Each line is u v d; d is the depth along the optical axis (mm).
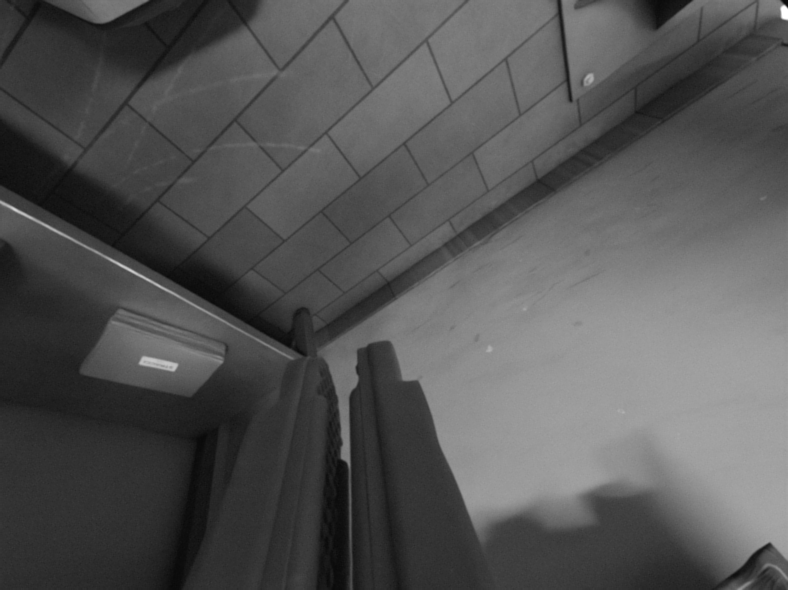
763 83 644
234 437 1037
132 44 508
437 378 721
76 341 586
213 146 624
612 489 466
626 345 545
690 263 555
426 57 600
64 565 612
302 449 60
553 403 563
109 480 734
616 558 431
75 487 682
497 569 493
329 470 74
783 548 365
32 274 485
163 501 797
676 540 411
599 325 585
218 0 495
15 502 606
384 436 58
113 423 803
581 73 671
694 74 731
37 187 611
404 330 851
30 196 619
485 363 674
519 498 522
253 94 581
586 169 764
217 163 646
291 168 684
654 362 512
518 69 649
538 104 705
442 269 885
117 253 510
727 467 418
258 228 761
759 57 670
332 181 722
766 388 434
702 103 696
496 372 650
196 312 599
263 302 921
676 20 645
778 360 441
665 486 439
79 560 631
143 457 814
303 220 773
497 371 650
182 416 819
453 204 833
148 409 768
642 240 619
